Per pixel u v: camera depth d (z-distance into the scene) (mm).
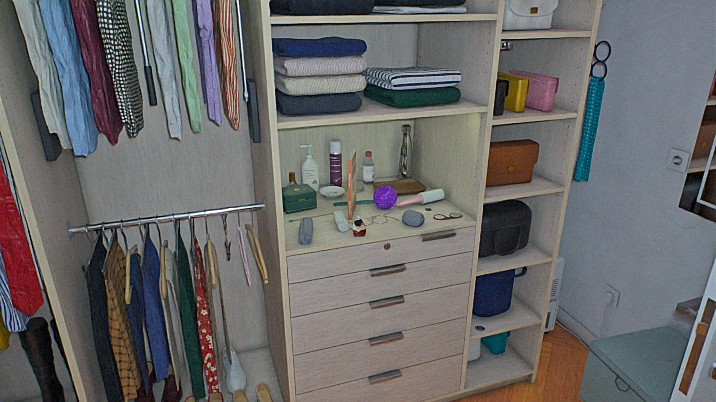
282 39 1544
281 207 1577
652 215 2131
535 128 2075
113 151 1897
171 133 1467
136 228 2035
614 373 1899
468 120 1828
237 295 2308
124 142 1898
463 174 1914
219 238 2173
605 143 2325
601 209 2401
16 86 1338
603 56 2271
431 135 2130
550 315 2620
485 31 1654
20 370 2094
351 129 2191
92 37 1299
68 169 1755
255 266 2283
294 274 1684
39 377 1962
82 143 1391
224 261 2222
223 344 2381
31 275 1438
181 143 1970
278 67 1617
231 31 1394
